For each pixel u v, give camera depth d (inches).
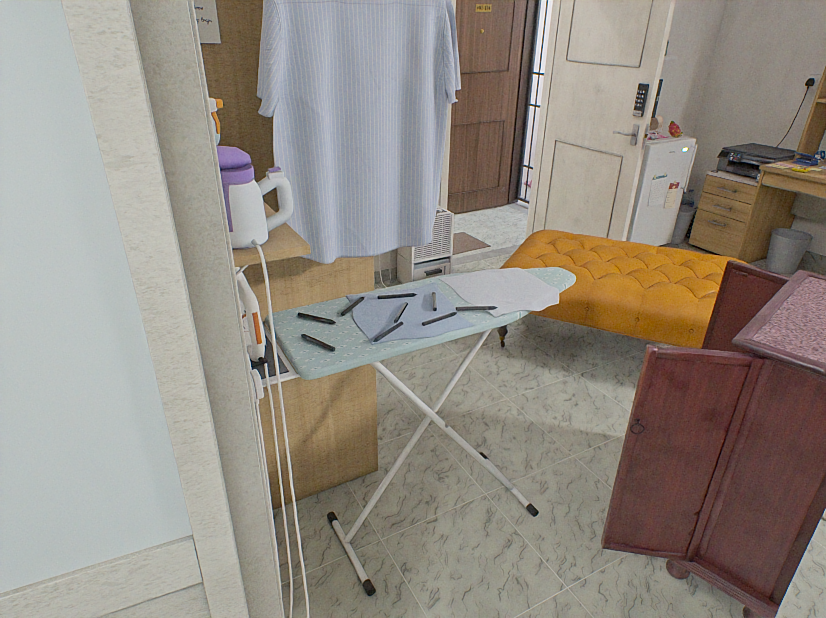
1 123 18.09
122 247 21.02
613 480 87.75
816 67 154.25
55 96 18.31
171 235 21.16
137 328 22.55
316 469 82.53
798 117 160.39
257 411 41.38
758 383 58.54
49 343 21.52
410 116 57.53
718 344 83.17
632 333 106.73
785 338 57.72
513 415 101.57
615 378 112.36
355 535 77.96
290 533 78.19
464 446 75.04
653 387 60.07
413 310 62.92
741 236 158.05
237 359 30.53
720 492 65.55
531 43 192.11
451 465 90.14
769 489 61.64
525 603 69.39
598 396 106.97
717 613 68.82
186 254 26.89
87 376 22.62
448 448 93.65
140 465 25.28
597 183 145.04
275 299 67.87
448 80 57.50
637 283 108.07
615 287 106.32
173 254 21.49
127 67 18.40
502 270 72.61
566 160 152.85
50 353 21.69
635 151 132.91
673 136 162.11
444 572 73.00
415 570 73.21
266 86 48.83
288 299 68.72
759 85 167.52
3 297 20.24
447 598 69.82
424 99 56.81
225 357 30.13
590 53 138.42
